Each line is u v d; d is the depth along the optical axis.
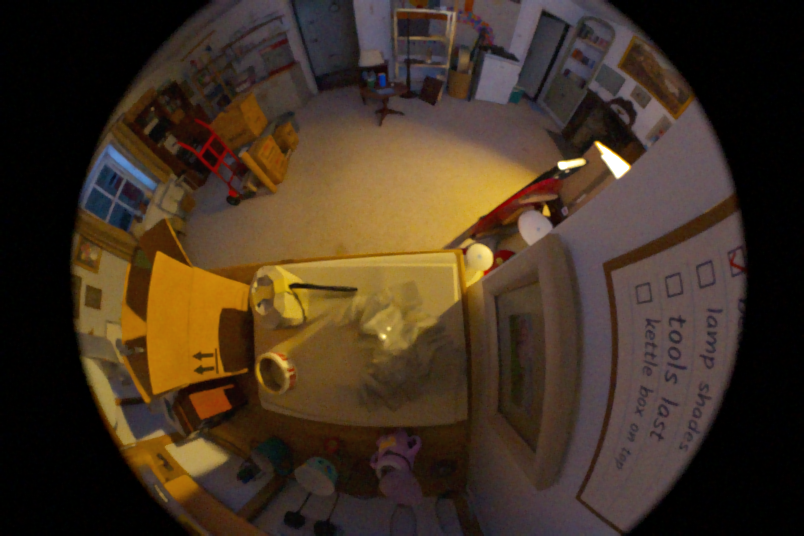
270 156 1.306
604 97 0.828
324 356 0.351
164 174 0.907
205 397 0.221
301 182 1.576
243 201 1.556
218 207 1.564
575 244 0.134
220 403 0.253
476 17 0.824
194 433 0.153
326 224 1.450
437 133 1.738
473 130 1.776
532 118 1.983
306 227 1.447
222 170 1.757
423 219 1.456
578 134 1.646
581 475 0.059
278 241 1.420
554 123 2.022
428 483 0.307
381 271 0.394
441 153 1.649
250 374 0.374
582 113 1.320
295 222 1.462
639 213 0.060
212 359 0.235
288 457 0.295
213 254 1.403
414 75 2.012
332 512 0.191
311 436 0.340
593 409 0.087
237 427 0.319
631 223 0.069
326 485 0.275
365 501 0.278
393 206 1.485
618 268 0.079
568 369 0.114
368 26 1.058
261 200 1.543
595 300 0.111
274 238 1.428
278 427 0.339
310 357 0.349
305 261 0.453
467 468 0.318
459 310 0.376
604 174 0.604
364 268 0.397
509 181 1.578
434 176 1.568
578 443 0.086
